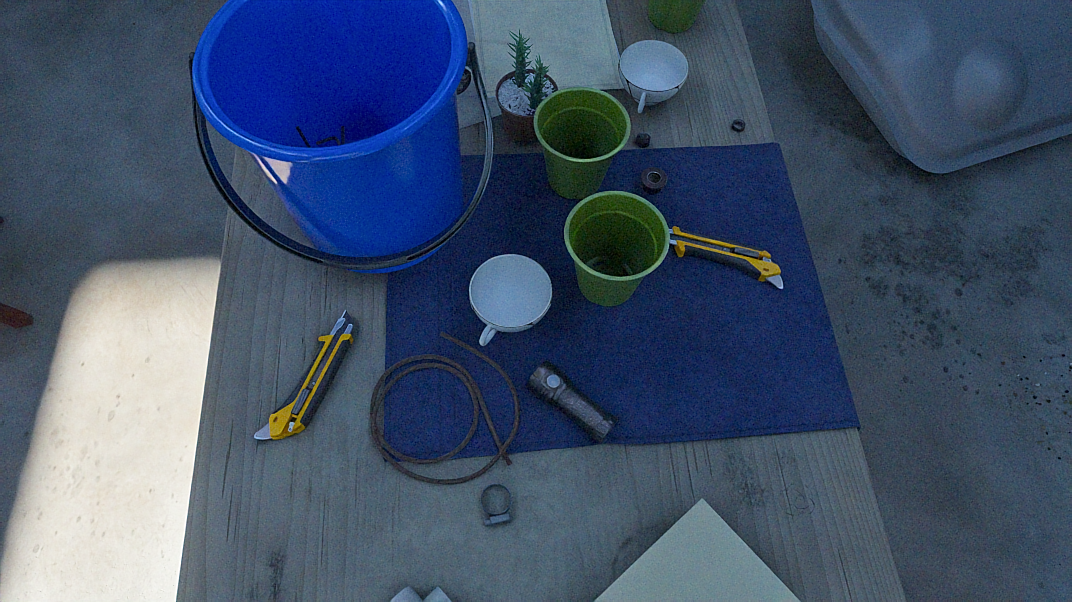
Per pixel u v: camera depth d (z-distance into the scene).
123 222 1.970
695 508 0.753
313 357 0.883
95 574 1.570
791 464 0.839
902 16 1.925
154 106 2.153
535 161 1.019
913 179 2.104
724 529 0.745
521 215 0.978
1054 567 1.628
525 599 0.767
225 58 0.780
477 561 0.783
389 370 0.867
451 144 0.821
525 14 1.151
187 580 0.767
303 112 0.932
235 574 0.770
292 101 0.907
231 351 0.884
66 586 1.557
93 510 1.629
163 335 1.824
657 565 0.727
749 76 1.108
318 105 0.942
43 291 1.871
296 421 0.829
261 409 0.852
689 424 0.852
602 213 0.882
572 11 1.157
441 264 0.941
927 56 1.900
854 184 2.090
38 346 1.802
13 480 1.654
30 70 2.203
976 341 1.875
